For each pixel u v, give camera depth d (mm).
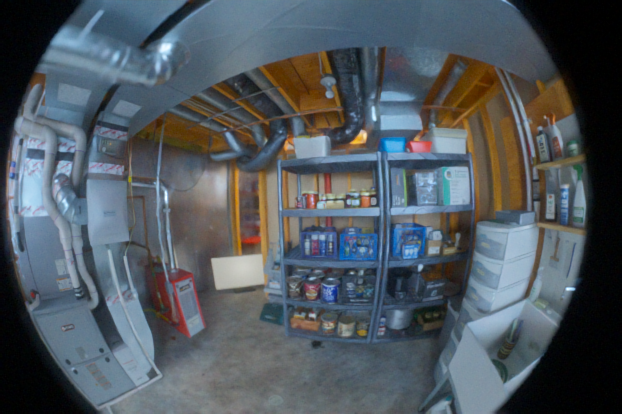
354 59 915
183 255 2328
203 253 2734
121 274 791
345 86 1181
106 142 703
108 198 651
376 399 648
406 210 1309
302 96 1697
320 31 499
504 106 611
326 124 2094
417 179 1309
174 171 2253
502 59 247
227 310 2092
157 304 1497
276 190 2532
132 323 715
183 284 1448
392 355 1103
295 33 513
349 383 887
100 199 599
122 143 852
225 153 2763
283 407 682
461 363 330
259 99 1455
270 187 2561
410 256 1308
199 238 2686
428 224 1893
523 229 388
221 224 3246
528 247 358
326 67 1011
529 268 334
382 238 1365
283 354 1328
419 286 1364
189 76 683
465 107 1225
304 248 1630
